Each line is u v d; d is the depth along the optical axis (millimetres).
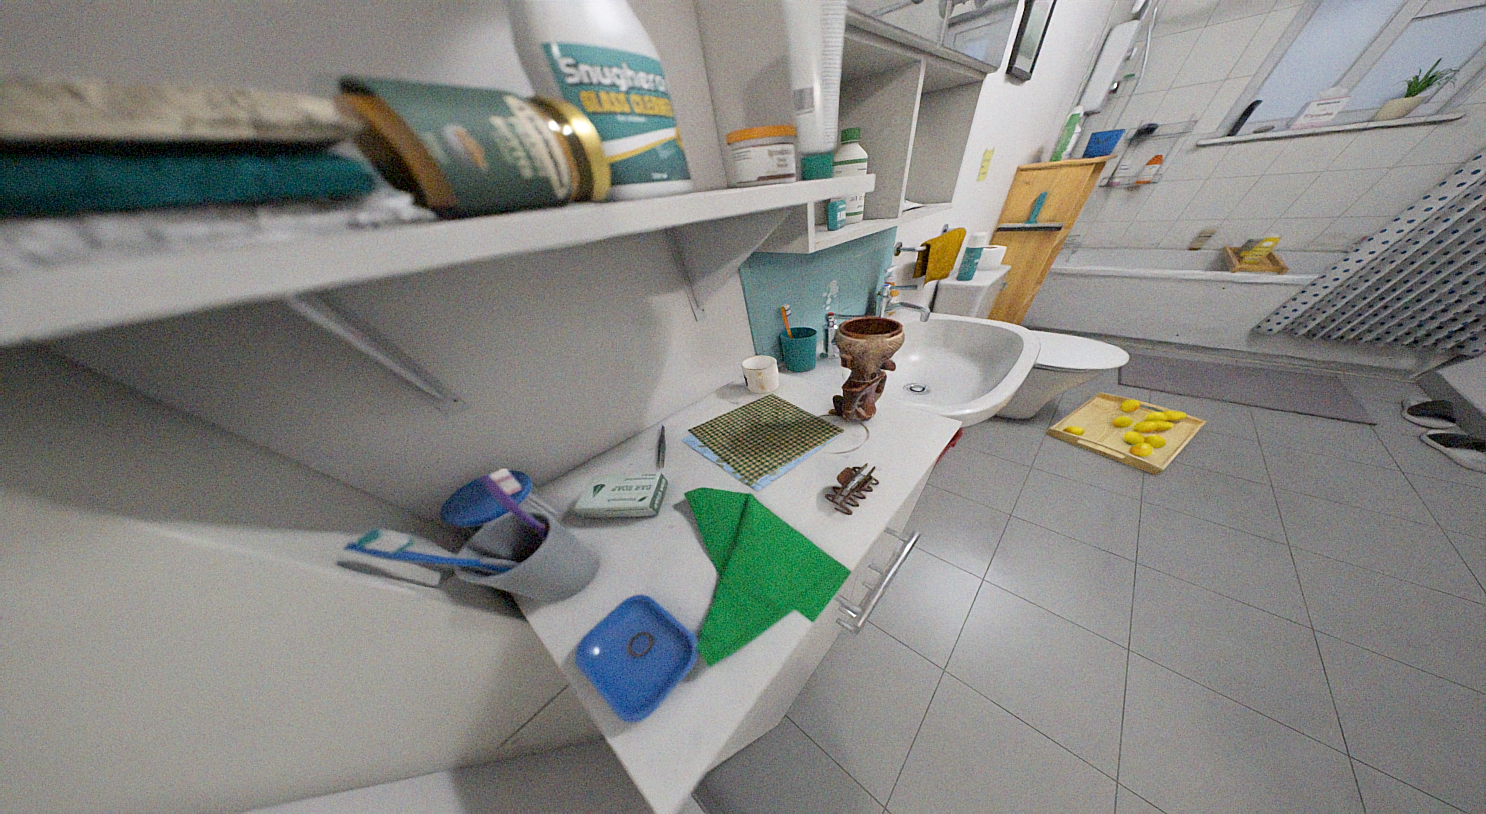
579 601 332
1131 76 1710
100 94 105
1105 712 757
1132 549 1055
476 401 370
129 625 159
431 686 296
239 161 123
